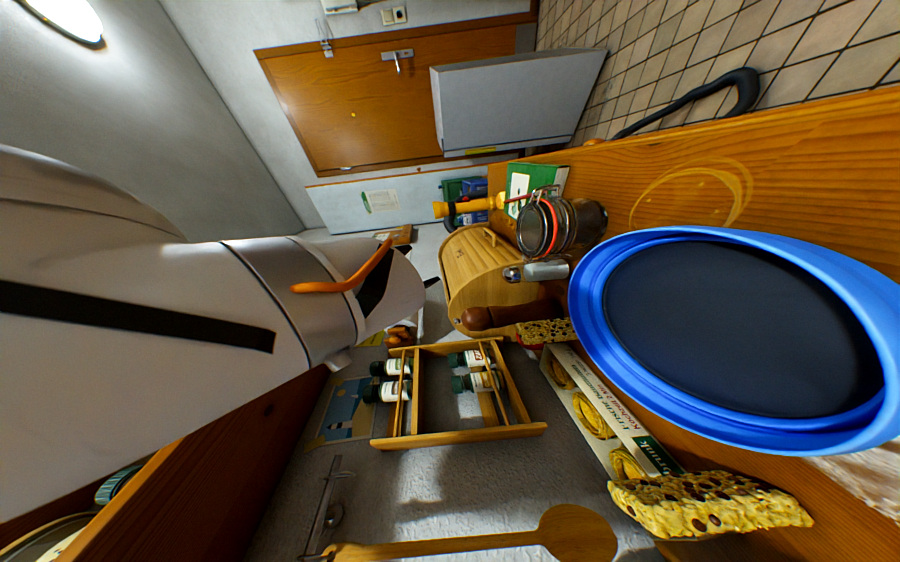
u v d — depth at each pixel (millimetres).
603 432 232
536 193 288
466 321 334
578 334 238
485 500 282
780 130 100
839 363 95
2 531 261
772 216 108
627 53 962
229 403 62
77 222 53
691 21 736
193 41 1478
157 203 1147
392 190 1745
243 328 57
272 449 322
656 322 173
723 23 666
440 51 1567
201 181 1397
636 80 947
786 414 114
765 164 107
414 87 1689
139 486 193
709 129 125
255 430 303
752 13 609
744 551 149
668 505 121
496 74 1070
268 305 63
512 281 288
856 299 72
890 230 81
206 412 58
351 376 490
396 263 118
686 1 739
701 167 131
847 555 106
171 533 204
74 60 954
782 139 100
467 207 535
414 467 322
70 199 55
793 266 103
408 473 317
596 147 206
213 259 63
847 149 86
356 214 1861
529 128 1310
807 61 542
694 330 147
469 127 1274
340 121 1801
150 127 1182
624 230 193
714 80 688
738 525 114
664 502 123
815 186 94
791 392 111
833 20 500
